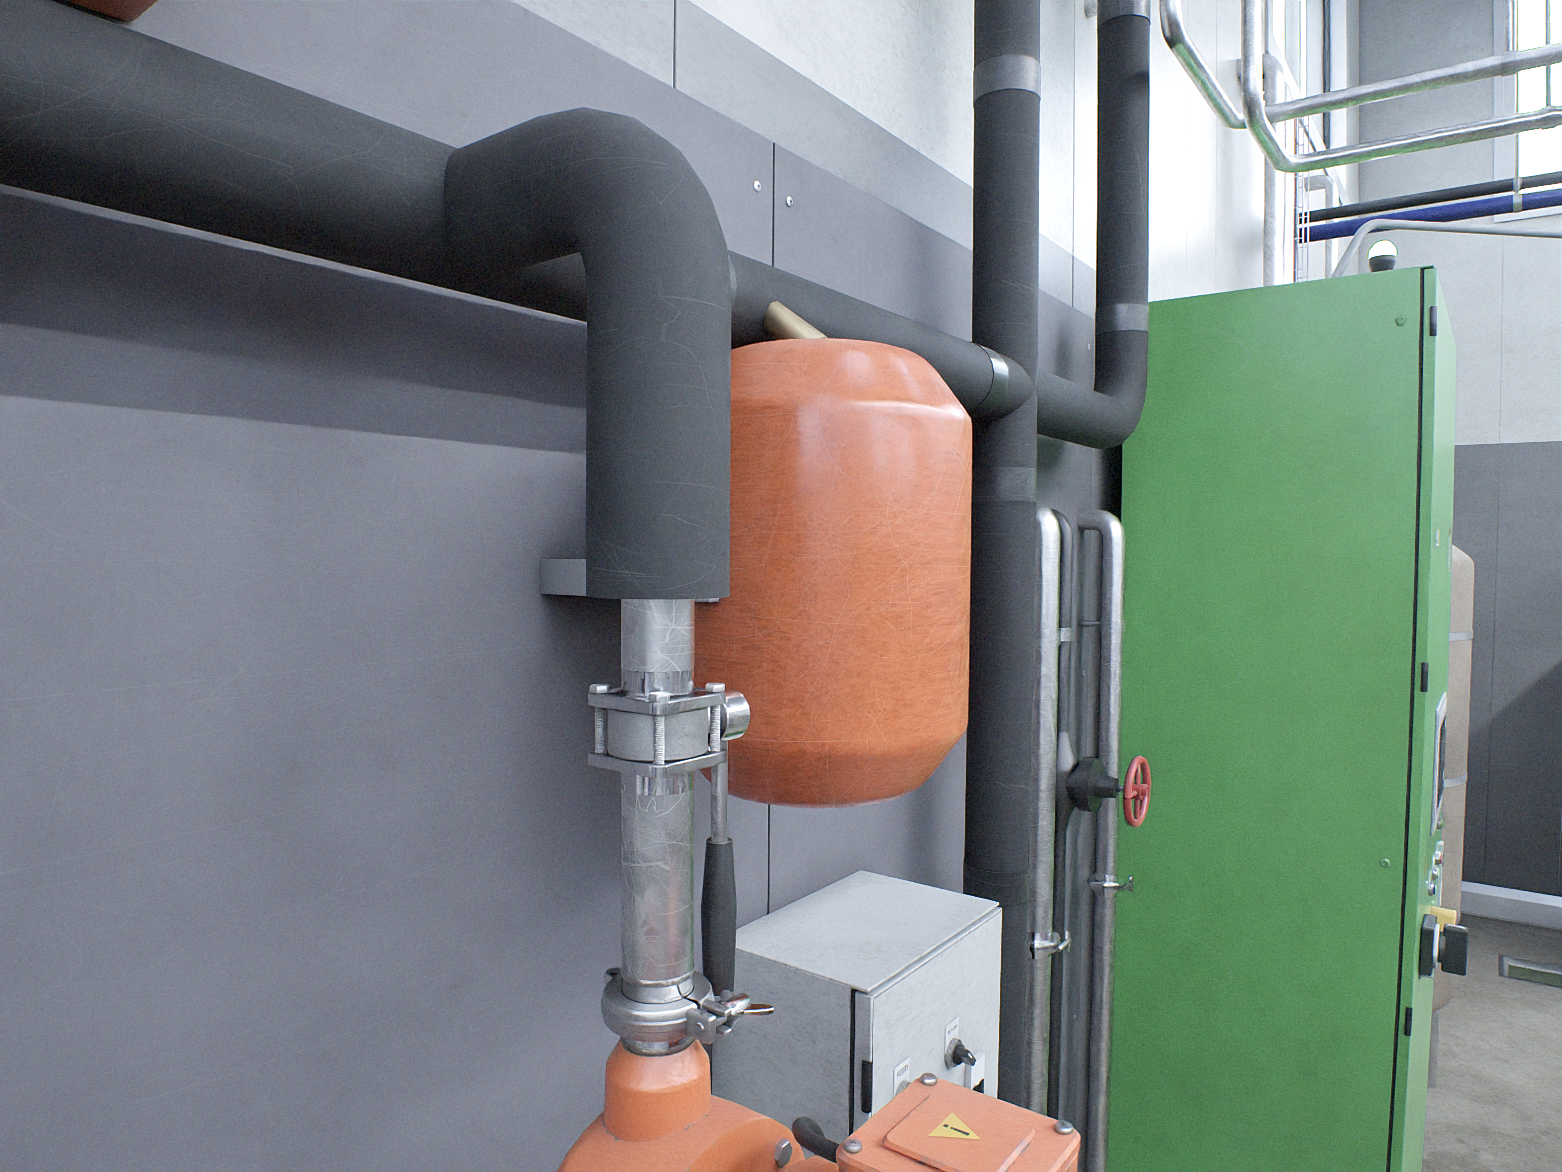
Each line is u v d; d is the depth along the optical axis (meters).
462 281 0.650
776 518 0.724
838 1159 0.435
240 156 0.504
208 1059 0.643
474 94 0.788
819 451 0.718
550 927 0.877
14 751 0.553
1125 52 1.690
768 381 0.736
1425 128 4.988
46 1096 0.567
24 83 0.426
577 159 0.527
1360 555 1.704
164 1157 0.621
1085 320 1.900
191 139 0.484
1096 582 1.998
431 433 0.768
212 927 0.644
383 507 0.737
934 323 1.414
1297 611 1.767
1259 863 1.814
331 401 0.701
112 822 0.595
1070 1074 1.960
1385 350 1.672
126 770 0.601
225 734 0.649
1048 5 1.735
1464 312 4.915
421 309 0.757
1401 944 1.677
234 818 0.654
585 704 0.903
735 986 1.035
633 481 0.511
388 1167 0.751
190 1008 0.633
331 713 0.708
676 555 0.513
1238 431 1.820
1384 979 1.692
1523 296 4.762
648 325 0.506
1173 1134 1.917
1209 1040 1.873
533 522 0.850
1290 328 1.762
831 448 0.718
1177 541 1.892
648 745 0.526
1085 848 1.994
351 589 0.718
